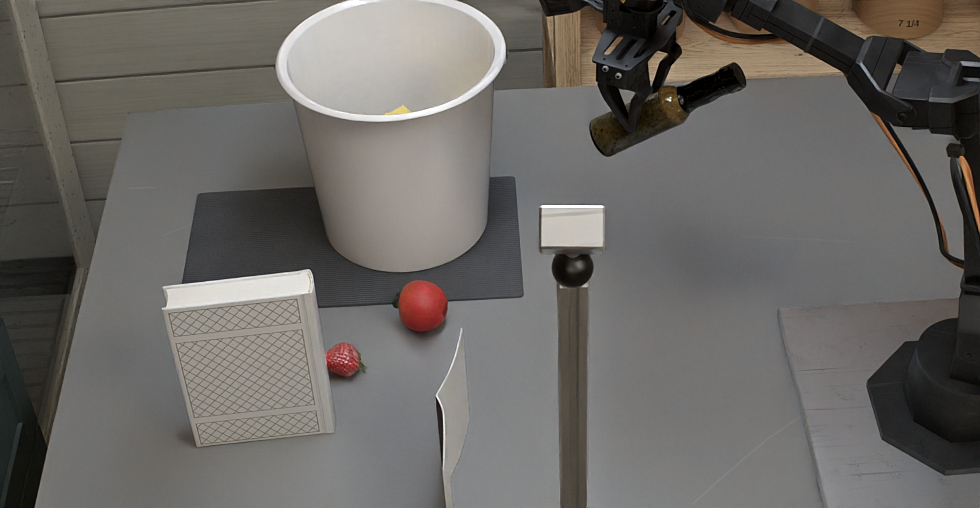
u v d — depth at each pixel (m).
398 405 1.770
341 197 1.871
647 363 1.806
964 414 1.630
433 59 1.986
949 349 1.667
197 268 1.959
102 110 2.848
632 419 1.740
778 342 1.824
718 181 2.061
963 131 1.456
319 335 1.645
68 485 1.690
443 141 1.804
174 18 2.725
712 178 2.066
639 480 1.671
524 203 2.040
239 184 2.094
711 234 1.978
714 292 1.895
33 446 2.282
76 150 2.906
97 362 1.839
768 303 1.876
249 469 1.702
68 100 2.828
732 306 1.875
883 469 1.647
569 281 1.001
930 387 1.642
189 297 1.604
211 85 2.826
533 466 1.692
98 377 1.820
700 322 1.855
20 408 2.227
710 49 2.523
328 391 1.702
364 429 1.743
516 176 2.084
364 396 1.782
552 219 0.979
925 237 1.959
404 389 1.789
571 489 1.151
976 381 1.620
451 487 1.673
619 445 1.711
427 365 1.817
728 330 1.843
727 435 1.715
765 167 2.080
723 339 1.832
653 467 1.684
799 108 2.181
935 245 1.946
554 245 0.977
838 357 1.780
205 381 1.662
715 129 2.149
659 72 1.631
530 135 2.153
